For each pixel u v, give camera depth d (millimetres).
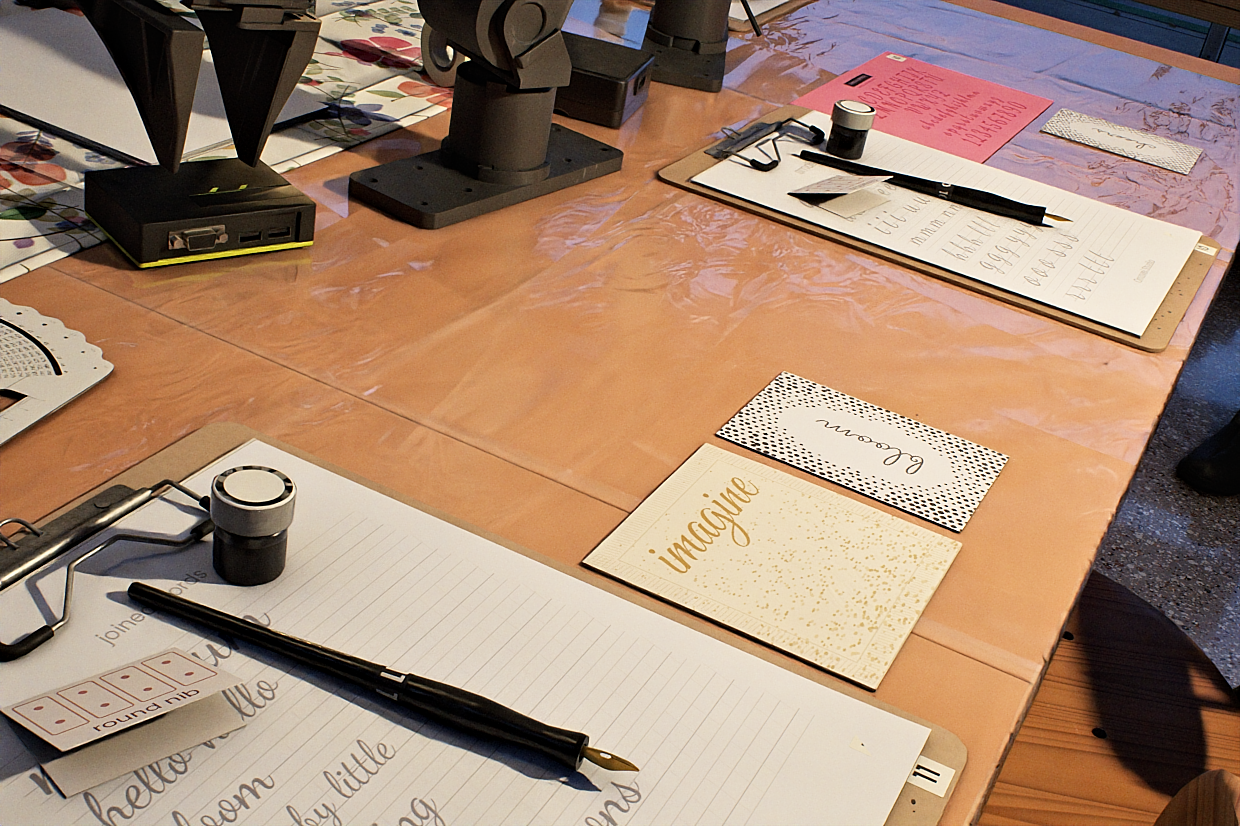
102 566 572
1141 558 2237
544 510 666
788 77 1313
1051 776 1094
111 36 796
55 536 585
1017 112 1334
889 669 609
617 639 587
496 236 914
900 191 1089
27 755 484
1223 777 575
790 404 788
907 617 639
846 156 1128
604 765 512
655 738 541
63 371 691
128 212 790
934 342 889
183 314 764
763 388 802
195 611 549
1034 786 1082
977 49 1511
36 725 483
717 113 1193
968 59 1471
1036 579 686
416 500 650
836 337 872
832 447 756
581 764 523
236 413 692
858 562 669
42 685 512
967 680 612
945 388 839
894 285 953
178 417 681
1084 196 1169
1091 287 990
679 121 1160
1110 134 1324
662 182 1040
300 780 494
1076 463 789
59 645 530
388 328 789
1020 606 665
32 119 934
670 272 912
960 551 695
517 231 926
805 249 979
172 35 755
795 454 744
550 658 570
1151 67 1570
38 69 1004
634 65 1136
